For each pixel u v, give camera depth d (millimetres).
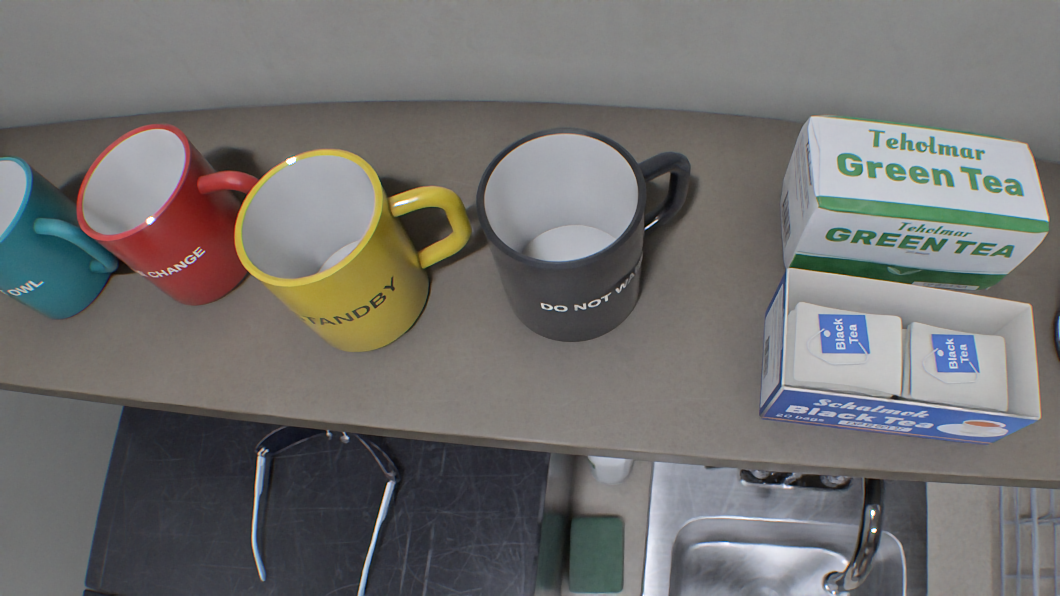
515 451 621
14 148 468
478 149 439
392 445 625
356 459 621
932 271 379
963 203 331
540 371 389
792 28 364
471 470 616
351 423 383
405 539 597
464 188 430
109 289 417
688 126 441
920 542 850
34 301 377
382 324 370
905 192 333
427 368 392
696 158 433
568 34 389
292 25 385
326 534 600
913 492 871
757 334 393
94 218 339
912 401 353
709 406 381
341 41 400
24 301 375
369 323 362
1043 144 419
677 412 380
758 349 390
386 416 383
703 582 987
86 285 399
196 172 340
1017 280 402
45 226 339
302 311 336
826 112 431
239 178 344
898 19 343
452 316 402
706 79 416
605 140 324
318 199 363
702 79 417
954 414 324
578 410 382
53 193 359
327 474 617
